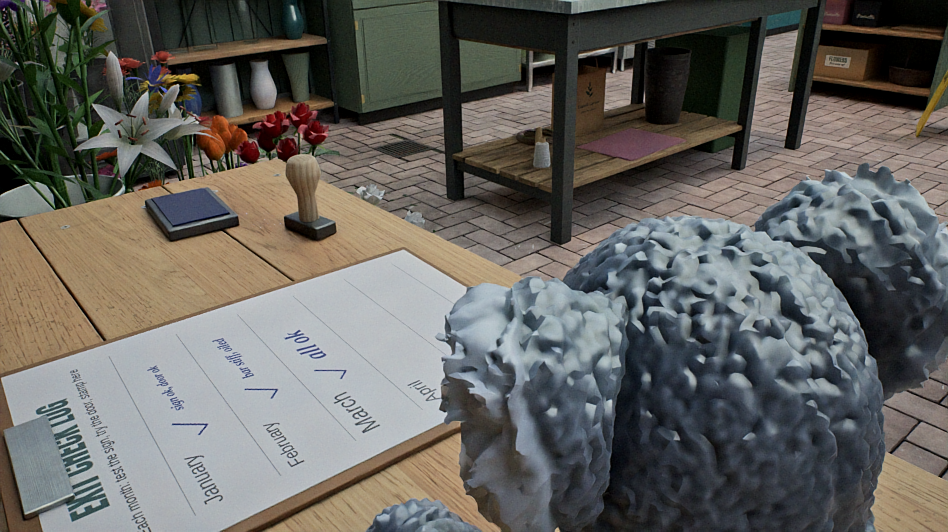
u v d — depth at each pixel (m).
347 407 0.412
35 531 0.334
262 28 4.393
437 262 0.593
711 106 3.676
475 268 0.582
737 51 3.574
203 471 0.367
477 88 4.889
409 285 0.547
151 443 0.388
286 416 0.406
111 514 0.342
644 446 0.157
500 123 4.436
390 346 0.470
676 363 0.156
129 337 0.488
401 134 4.264
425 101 4.727
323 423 0.400
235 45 4.143
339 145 4.093
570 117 2.574
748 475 0.153
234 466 0.370
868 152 3.728
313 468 0.367
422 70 4.544
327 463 0.370
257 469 0.367
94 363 0.460
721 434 0.152
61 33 3.676
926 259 0.184
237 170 0.828
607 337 0.151
